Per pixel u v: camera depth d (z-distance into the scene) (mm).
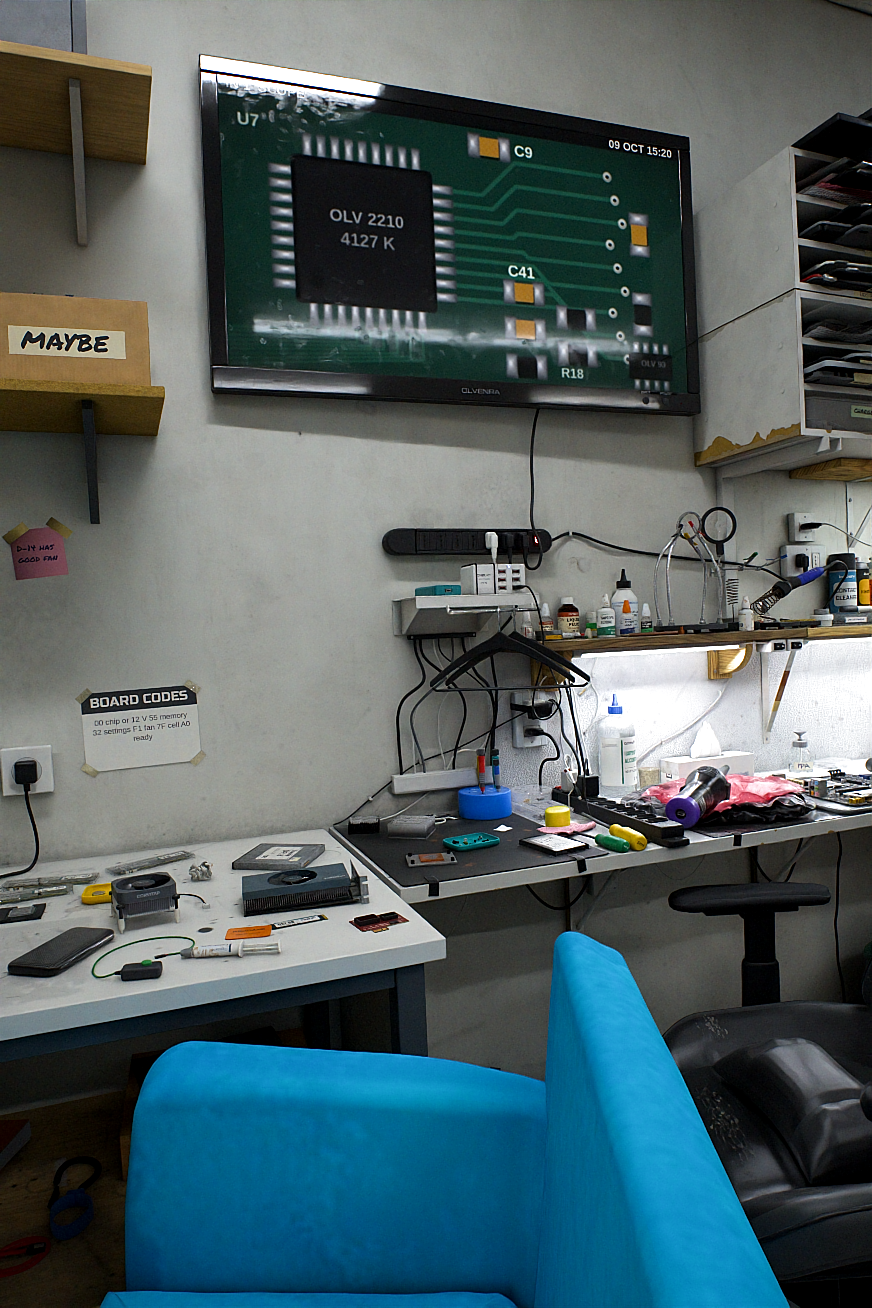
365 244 1670
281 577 1673
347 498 1720
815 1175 1004
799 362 1704
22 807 1511
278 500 1670
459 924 1819
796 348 1704
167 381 1592
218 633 1631
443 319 1725
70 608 1536
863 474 2099
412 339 1704
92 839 1553
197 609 1617
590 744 1928
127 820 1575
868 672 2232
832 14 2173
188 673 1612
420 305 1708
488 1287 863
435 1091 859
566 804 1779
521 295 1779
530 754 1873
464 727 1818
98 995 936
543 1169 827
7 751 1476
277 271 1616
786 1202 960
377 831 1636
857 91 2205
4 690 1498
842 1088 1085
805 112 2141
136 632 1577
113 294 1555
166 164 1585
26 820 1513
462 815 1733
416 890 1292
